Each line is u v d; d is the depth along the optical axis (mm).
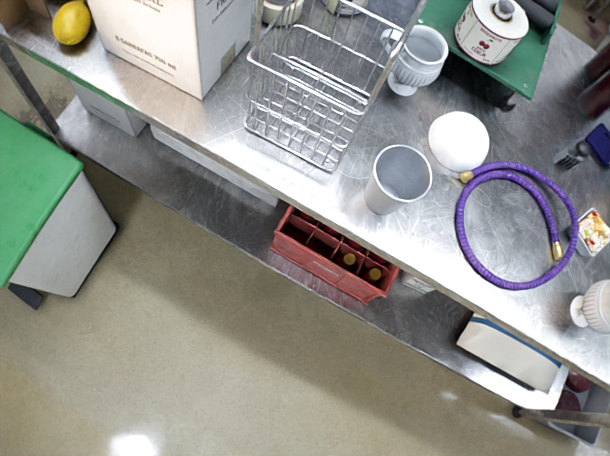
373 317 1439
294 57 850
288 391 1535
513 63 844
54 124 1419
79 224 1234
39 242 1050
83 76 793
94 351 1477
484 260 802
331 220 784
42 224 1004
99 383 1451
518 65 845
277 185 786
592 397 1633
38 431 1369
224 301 1587
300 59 848
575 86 955
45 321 1476
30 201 1003
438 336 1451
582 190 877
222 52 761
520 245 820
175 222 1637
